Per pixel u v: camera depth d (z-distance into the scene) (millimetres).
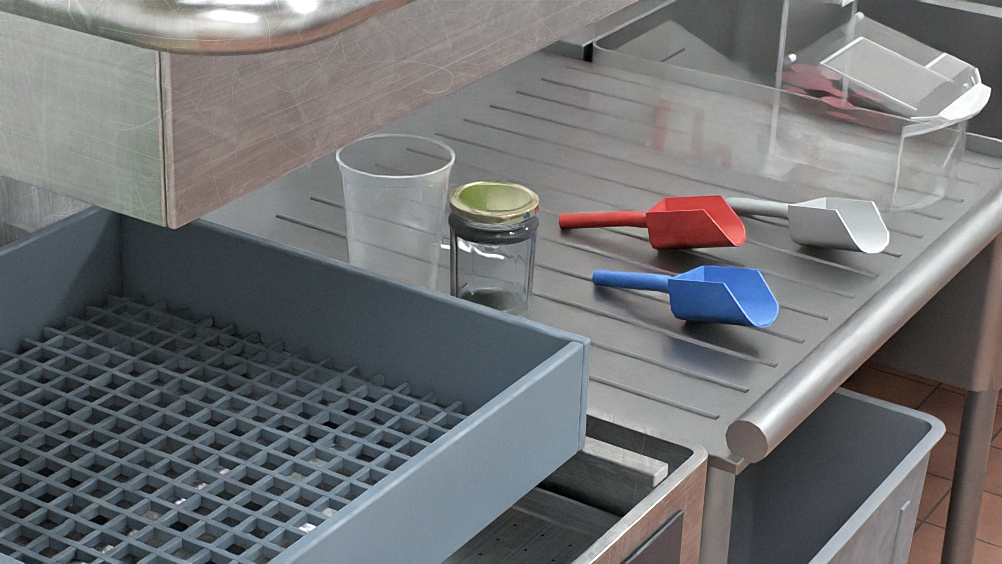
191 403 1654
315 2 886
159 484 1544
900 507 2283
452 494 1454
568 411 1585
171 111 935
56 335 1759
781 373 1823
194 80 943
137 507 1504
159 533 1479
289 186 2184
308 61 1017
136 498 1522
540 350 1606
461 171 2239
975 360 2448
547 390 1544
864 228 2064
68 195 991
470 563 1688
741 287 1907
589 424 1709
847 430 2393
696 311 1876
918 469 2301
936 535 3222
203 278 1787
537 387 1528
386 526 1383
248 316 1773
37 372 1695
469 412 1670
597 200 2172
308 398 1666
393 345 1690
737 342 1877
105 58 944
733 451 1686
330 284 1705
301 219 2104
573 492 1745
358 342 1711
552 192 2192
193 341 1752
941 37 2817
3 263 1702
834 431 2403
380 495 1366
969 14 2784
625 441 1694
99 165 971
